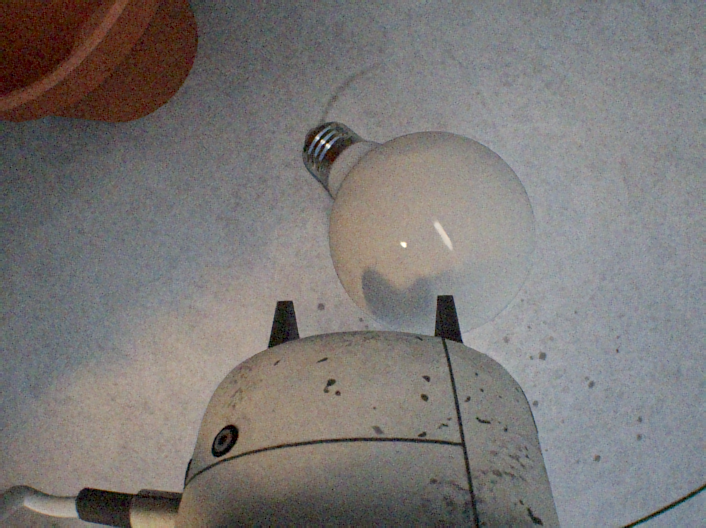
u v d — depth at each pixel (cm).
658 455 22.7
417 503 6.6
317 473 7.1
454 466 7.2
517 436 8.3
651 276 22.2
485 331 22.8
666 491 22.8
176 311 23.6
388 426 7.7
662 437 22.6
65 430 24.5
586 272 22.4
